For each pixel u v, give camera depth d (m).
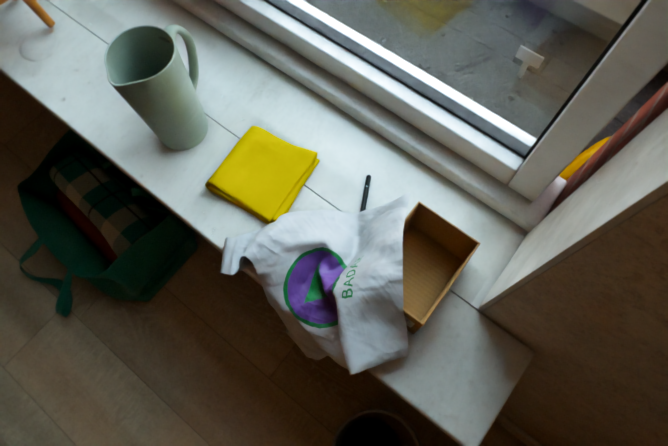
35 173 1.376
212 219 0.772
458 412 0.655
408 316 0.627
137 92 0.653
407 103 0.757
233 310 1.392
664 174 0.308
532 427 1.090
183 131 0.771
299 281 0.720
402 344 0.646
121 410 1.291
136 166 0.812
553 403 0.830
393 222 0.672
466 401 0.660
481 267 0.734
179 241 1.408
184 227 1.363
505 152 0.719
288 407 1.288
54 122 1.655
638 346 0.478
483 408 0.656
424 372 0.676
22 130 1.645
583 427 0.824
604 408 0.681
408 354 0.653
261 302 1.399
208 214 0.776
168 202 0.785
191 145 0.816
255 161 0.799
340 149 0.818
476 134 0.732
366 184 0.782
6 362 1.345
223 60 0.896
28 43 0.922
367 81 0.781
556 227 0.546
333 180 0.795
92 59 0.904
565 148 0.601
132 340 1.363
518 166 0.710
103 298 1.412
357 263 0.667
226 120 0.845
